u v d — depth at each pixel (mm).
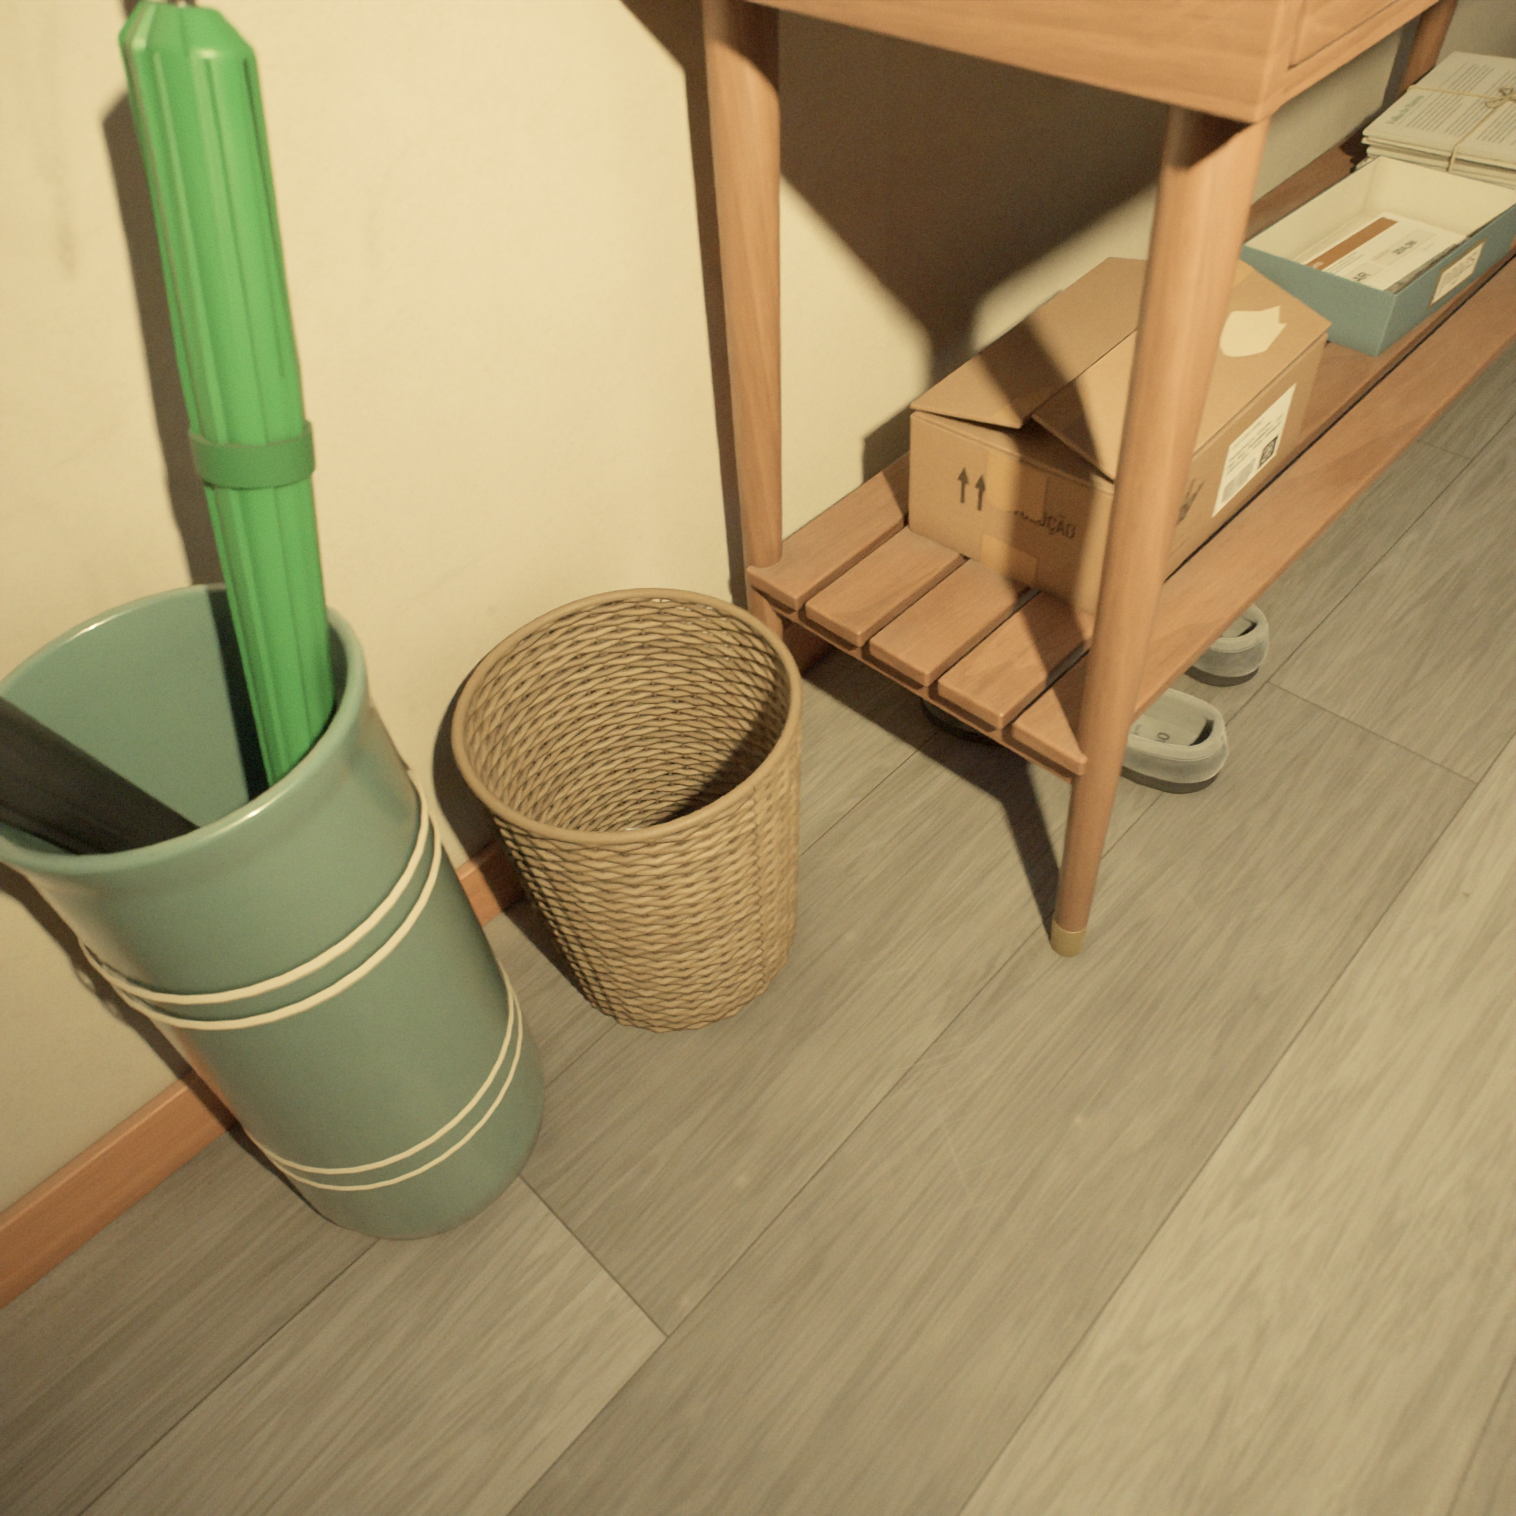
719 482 951
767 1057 888
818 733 1107
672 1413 734
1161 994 906
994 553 902
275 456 505
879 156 909
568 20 669
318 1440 737
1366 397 1038
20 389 556
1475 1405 716
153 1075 814
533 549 837
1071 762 785
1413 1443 704
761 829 765
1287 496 952
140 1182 836
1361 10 474
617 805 980
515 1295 786
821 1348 754
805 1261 789
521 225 708
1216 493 889
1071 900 882
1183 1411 719
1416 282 1052
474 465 765
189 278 464
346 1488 719
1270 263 1103
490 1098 758
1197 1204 800
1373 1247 776
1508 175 1211
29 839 557
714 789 981
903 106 903
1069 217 1148
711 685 898
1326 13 454
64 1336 788
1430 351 1081
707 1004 881
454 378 724
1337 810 1014
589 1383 748
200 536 654
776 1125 853
